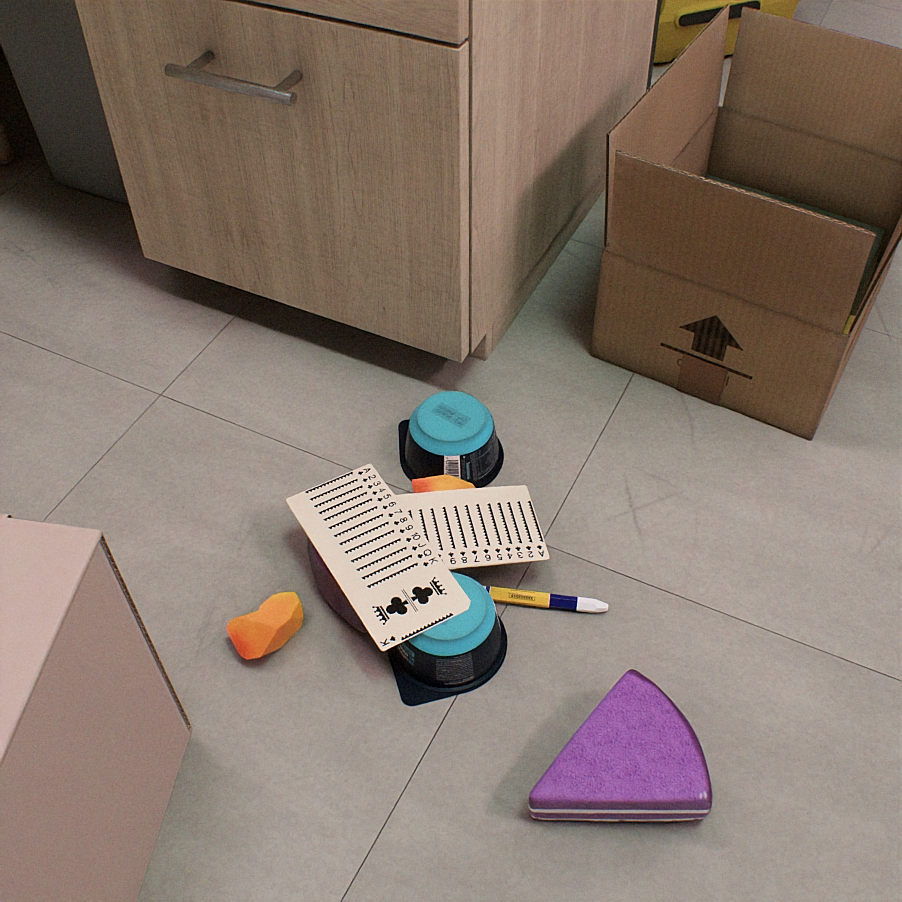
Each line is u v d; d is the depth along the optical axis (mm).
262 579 944
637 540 970
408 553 887
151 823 765
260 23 865
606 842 777
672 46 1538
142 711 729
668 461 1035
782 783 806
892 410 1080
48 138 1308
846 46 1092
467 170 896
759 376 1029
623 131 960
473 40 808
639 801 744
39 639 580
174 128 1006
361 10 810
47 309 1202
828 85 1129
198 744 834
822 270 898
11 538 629
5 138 1394
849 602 920
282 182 991
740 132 1223
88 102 1218
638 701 793
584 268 1241
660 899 747
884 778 806
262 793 806
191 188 1058
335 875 762
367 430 1067
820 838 775
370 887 756
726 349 1028
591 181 1264
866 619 907
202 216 1082
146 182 1085
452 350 1049
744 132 1220
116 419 1080
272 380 1117
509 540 915
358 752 829
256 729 843
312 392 1104
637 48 1252
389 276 1015
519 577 943
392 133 886
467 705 857
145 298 1213
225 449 1051
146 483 1021
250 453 1047
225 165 1011
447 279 981
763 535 972
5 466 1038
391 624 839
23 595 601
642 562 953
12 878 552
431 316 1028
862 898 742
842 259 877
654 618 912
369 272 1024
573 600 911
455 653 836
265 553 963
